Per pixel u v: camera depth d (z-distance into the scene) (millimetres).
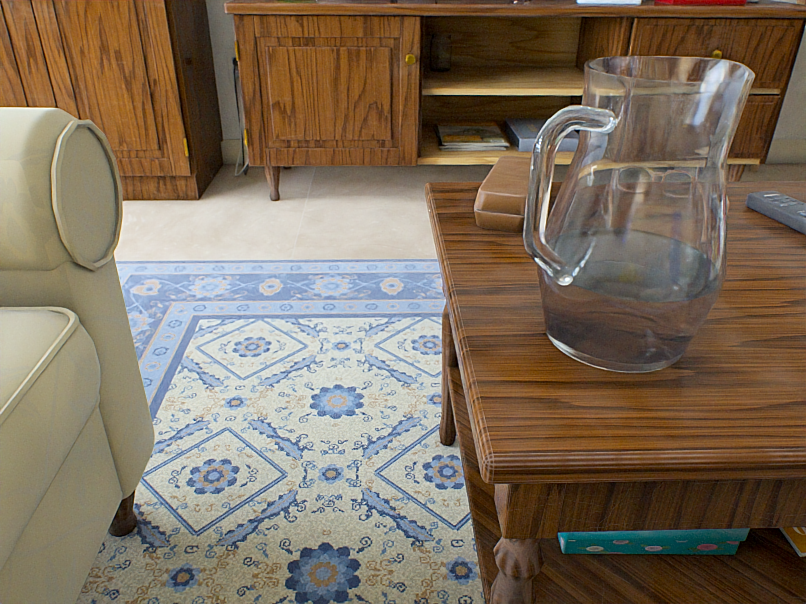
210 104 2156
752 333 546
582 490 461
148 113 1871
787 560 668
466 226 746
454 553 864
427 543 878
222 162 2359
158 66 1811
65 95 1840
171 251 1709
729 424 442
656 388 477
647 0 1917
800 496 472
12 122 597
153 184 2012
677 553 672
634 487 461
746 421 445
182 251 1710
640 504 470
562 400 463
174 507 930
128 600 798
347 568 842
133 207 1987
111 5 1730
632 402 462
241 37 1754
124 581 822
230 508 929
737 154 1970
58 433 539
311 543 876
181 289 1509
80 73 1811
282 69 1797
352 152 1920
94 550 703
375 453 1032
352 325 1375
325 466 1005
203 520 909
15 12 1731
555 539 689
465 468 782
